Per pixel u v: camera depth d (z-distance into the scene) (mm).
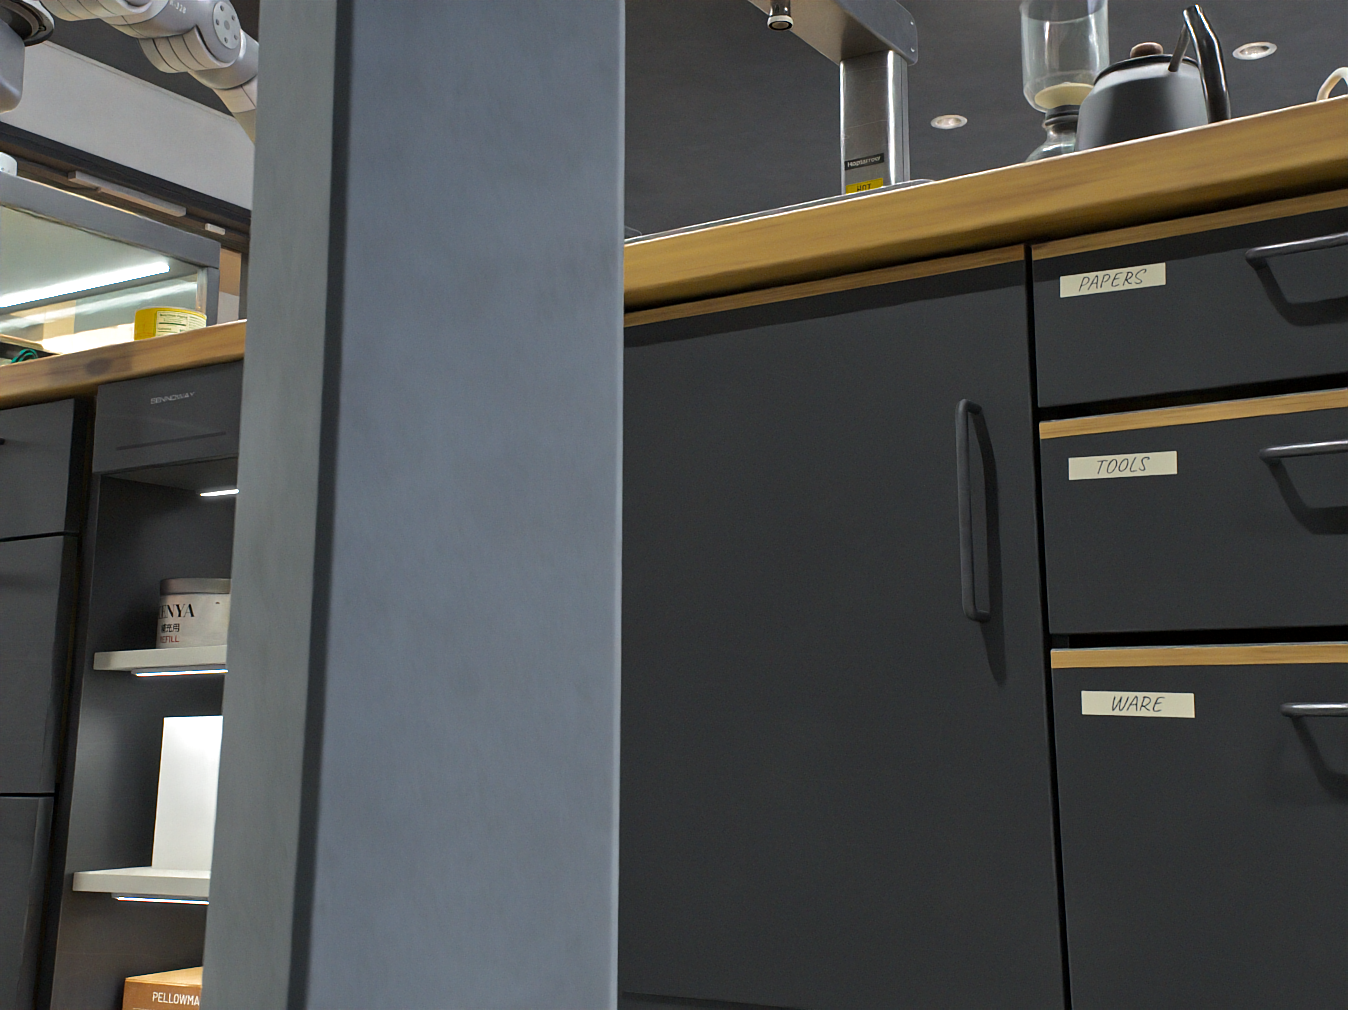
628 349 1330
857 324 1217
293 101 203
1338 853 979
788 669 1198
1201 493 1057
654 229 5656
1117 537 1082
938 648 1137
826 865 1155
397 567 179
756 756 1200
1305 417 1031
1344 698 991
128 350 1633
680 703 1244
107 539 1687
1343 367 1025
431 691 179
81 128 4272
